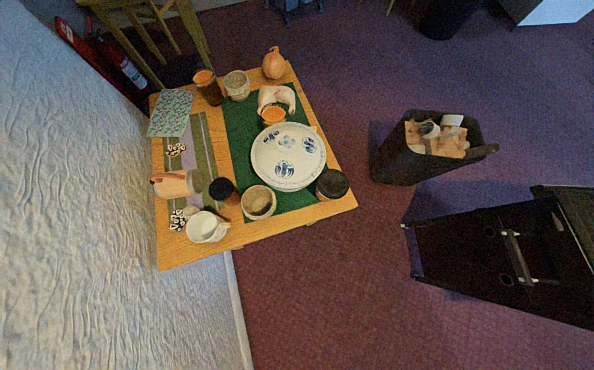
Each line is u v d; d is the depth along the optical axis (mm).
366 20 2029
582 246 459
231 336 862
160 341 464
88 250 362
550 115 1498
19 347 244
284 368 968
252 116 661
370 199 1287
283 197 546
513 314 1023
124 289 412
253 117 659
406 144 877
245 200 493
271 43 1935
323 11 2115
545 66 1697
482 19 1975
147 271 491
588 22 1905
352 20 2037
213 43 1964
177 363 494
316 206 536
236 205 544
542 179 1303
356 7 2125
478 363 952
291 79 726
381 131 1491
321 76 1738
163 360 454
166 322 502
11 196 279
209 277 824
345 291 1087
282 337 1016
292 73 738
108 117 522
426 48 1835
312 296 1083
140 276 464
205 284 769
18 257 267
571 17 1750
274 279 1122
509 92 1598
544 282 521
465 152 874
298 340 1009
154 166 601
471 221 736
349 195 545
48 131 357
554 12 1705
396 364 960
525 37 1849
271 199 509
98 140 464
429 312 1038
